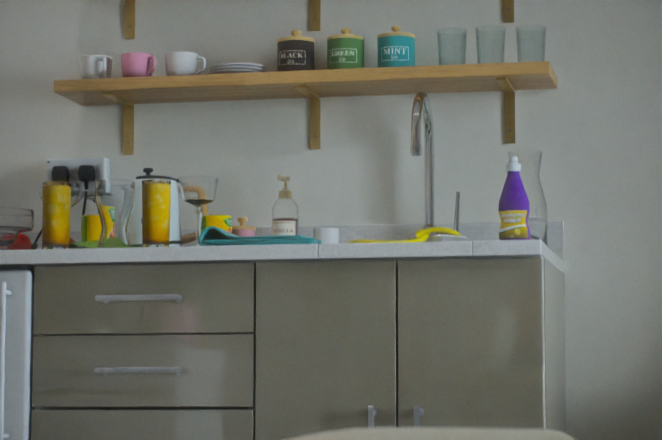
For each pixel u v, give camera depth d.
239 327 3.953
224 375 3.950
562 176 4.338
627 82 4.329
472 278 3.859
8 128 4.637
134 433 3.976
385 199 4.420
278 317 3.936
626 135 4.317
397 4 4.462
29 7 4.658
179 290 3.989
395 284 3.892
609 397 4.264
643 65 4.325
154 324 3.993
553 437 1.632
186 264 3.992
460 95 4.408
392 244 3.875
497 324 3.838
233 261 3.980
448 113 4.409
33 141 4.620
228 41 4.541
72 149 4.597
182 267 3.993
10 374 4.041
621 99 4.328
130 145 4.560
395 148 4.427
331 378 3.899
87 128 4.594
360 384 3.885
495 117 4.385
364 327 3.895
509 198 3.912
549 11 4.384
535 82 4.278
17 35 4.658
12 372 4.040
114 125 4.580
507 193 3.917
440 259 3.877
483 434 1.628
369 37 4.468
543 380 3.814
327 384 3.899
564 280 4.300
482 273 3.855
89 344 4.019
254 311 3.955
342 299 3.911
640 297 4.273
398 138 4.428
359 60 4.341
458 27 4.425
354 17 4.481
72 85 4.400
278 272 3.946
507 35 4.399
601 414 4.264
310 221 4.453
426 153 4.341
